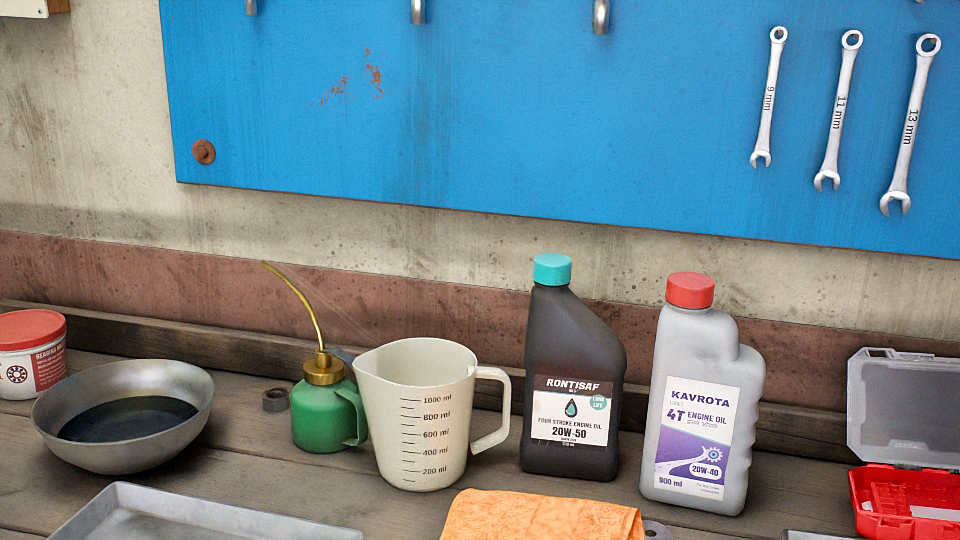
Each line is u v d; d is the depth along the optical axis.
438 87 0.981
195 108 1.061
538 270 0.900
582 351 0.910
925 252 0.920
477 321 1.092
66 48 1.094
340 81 1.006
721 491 0.901
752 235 0.956
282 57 1.012
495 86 0.966
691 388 0.873
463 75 0.970
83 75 1.102
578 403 0.932
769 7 0.874
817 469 1.001
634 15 0.906
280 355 1.144
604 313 1.048
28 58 1.112
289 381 1.158
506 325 1.084
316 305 1.139
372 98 1.004
